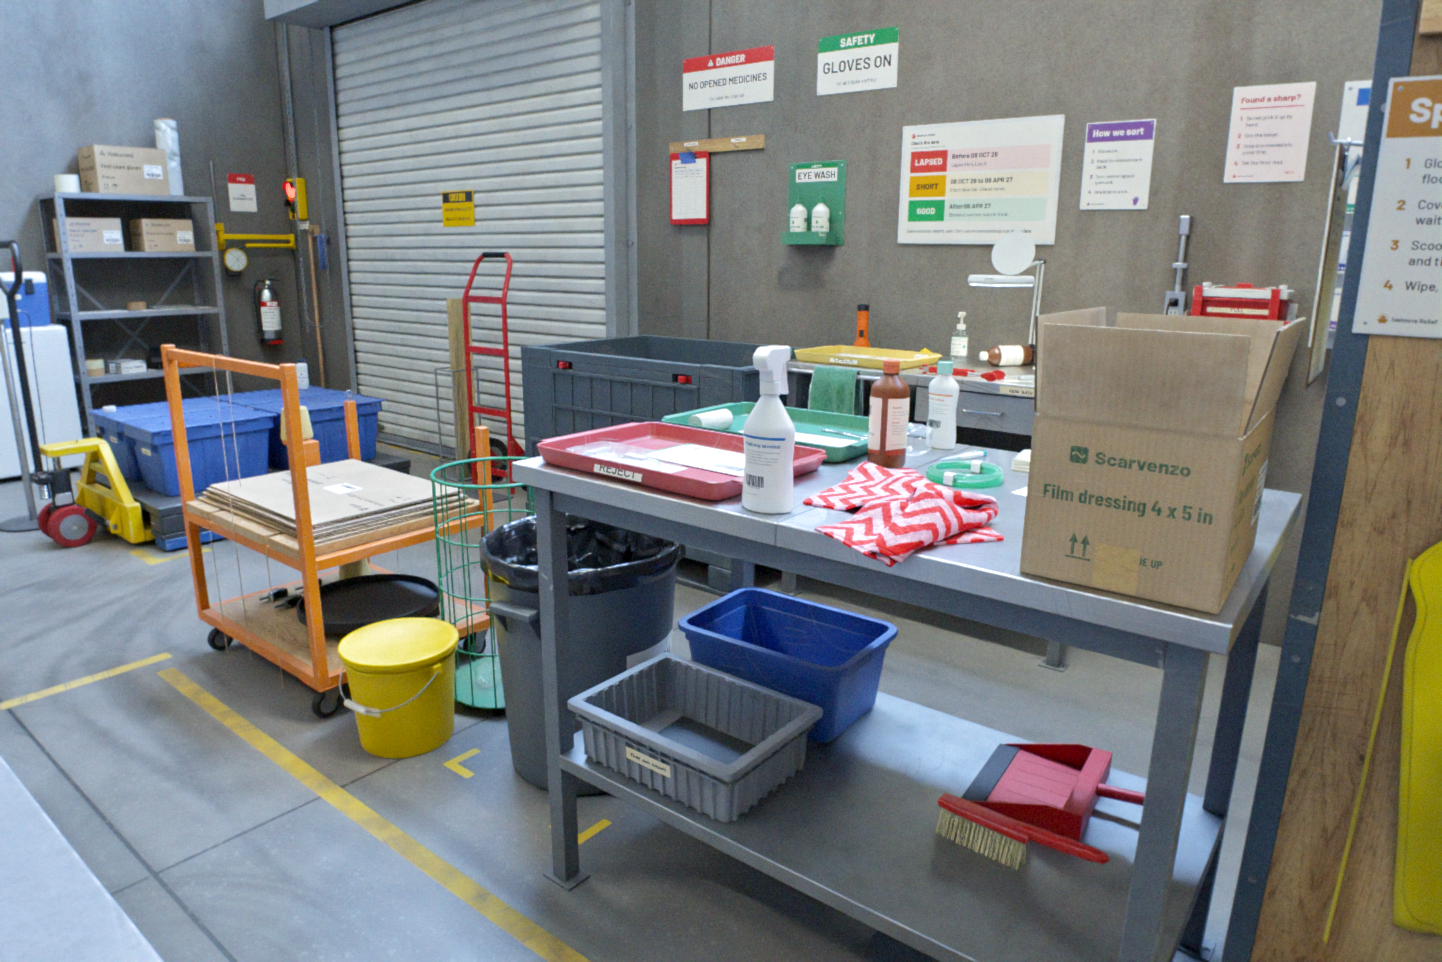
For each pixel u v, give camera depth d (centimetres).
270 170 621.2
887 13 337.7
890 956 157.4
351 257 586.7
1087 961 121.9
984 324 337.3
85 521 381.9
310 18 531.5
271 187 623.7
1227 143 276.8
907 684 267.5
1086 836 149.2
